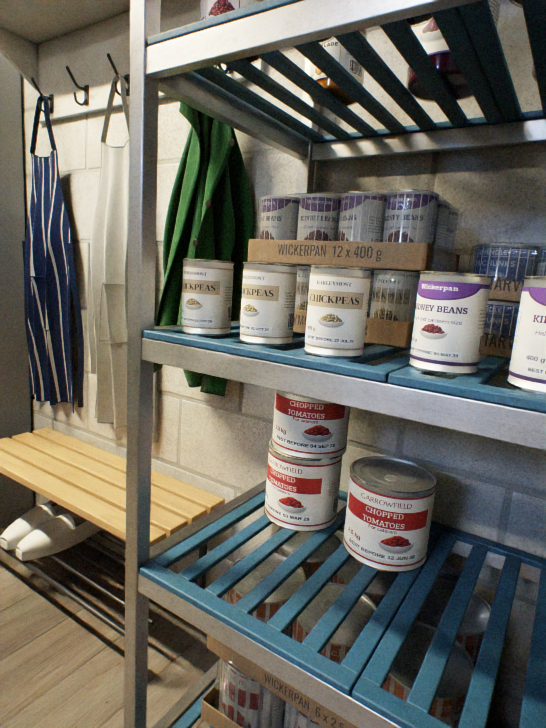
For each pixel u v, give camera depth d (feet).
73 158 5.036
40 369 5.554
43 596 4.820
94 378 5.291
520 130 2.640
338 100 2.591
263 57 2.088
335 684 1.893
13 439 5.420
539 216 2.734
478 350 1.677
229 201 3.609
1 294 5.520
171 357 2.199
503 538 3.060
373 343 2.347
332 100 2.541
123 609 4.715
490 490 3.063
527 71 2.684
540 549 2.943
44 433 5.583
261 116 2.826
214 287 2.197
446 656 2.061
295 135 3.165
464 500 3.164
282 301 2.034
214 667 3.479
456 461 3.163
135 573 2.536
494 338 2.172
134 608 2.578
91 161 4.876
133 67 2.101
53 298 5.207
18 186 5.490
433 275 1.645
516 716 3.142
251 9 1.742
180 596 2.361
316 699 1.961
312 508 2.967
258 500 3.369
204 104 2.418
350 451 3.602
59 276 5.178
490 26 1.722
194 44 1.910
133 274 2.263
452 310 1.617
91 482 4.416
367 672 1.948
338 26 1.575
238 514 3.154
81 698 3.721
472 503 3.137
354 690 1.857
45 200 5.116
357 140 3.168
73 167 5.054
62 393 5.511
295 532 3.001
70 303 5.144
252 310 2.043
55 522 4.916
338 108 2.644
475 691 1.892
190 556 4.751
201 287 2.188
